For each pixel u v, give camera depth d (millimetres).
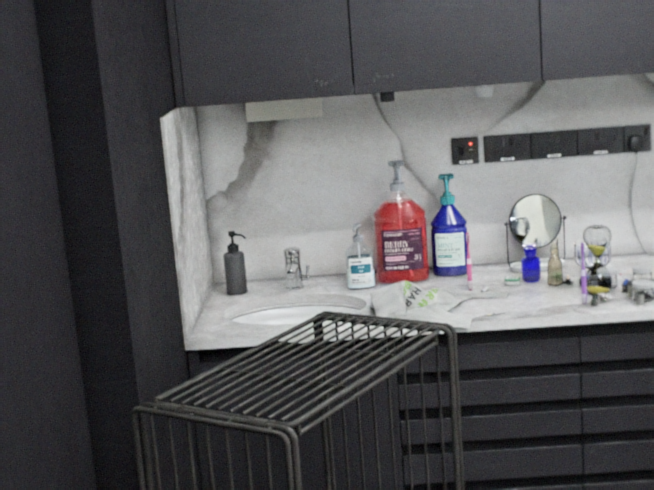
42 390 2038
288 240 3513
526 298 3105
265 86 3060
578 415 3001
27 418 1939
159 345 2604
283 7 3012
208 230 3507
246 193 3482
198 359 2986
